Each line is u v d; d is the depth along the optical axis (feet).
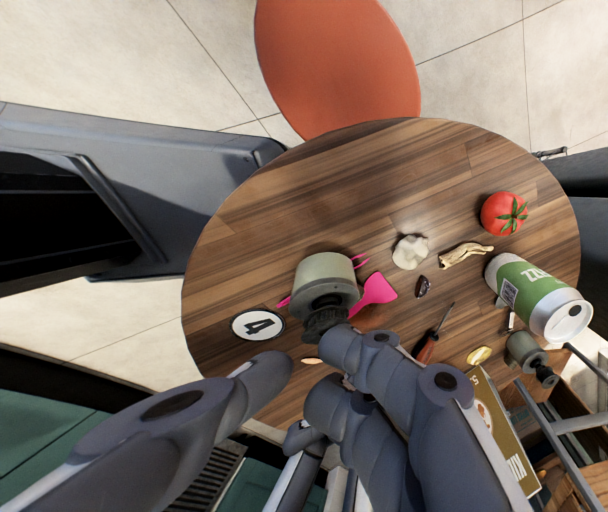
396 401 0.167
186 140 1.614
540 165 0.746
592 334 6.139
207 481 3.293
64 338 2.638
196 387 0.176
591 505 1.551
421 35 2.317
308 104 1.208
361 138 0.560
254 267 0.623
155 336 2.861
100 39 1.877
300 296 0.474
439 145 0.622
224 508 3.326
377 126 0.559
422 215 0.699
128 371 2.961
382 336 0.241
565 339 0.596
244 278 0.628
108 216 1.580
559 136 3.255
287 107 1.187
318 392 0.236
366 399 0.224
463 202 0.721
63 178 1.441
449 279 0.848
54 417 2.537
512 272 0.704
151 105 2.047
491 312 1.008
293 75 1.148
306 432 0.405
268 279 0.648
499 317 1.040
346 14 1.116
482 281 0.905
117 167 1.559
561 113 3.113
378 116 1.319
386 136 0.574
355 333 0.244
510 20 2.494
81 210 1.481
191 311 0.629
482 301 0.958
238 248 0.591
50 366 2.694
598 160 1.943
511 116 2.924
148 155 1.565
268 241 0.603
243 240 0.586
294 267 0.654
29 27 1.815
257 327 0.699
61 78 1.914
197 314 0.637
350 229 0.652
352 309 0.758
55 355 2.689
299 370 0.825
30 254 1.319
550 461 4.316
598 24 2.784
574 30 2.729
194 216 1.758
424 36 2.327
